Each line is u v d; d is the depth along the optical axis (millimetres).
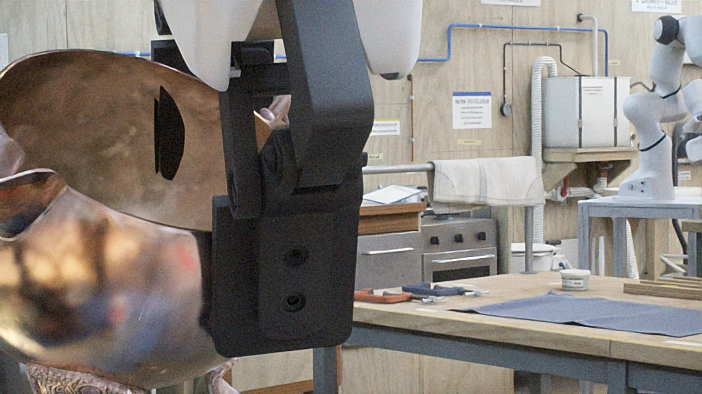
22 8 5544
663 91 5544
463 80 7101
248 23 304
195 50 312
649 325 3338
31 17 5569
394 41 315
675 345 3065
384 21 311
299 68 288
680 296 3806
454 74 7059
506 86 7301
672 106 5533
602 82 7359
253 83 319
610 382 3178
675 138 8173
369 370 6023
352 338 3770
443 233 6351
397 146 6828
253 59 406
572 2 7605
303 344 353
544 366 3319
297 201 316
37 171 320
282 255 331
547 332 3271
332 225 331
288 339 342
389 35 313
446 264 6338
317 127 282
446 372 6318
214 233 334
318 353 3852
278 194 308
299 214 327
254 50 405
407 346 3629
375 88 6726
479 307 3574
